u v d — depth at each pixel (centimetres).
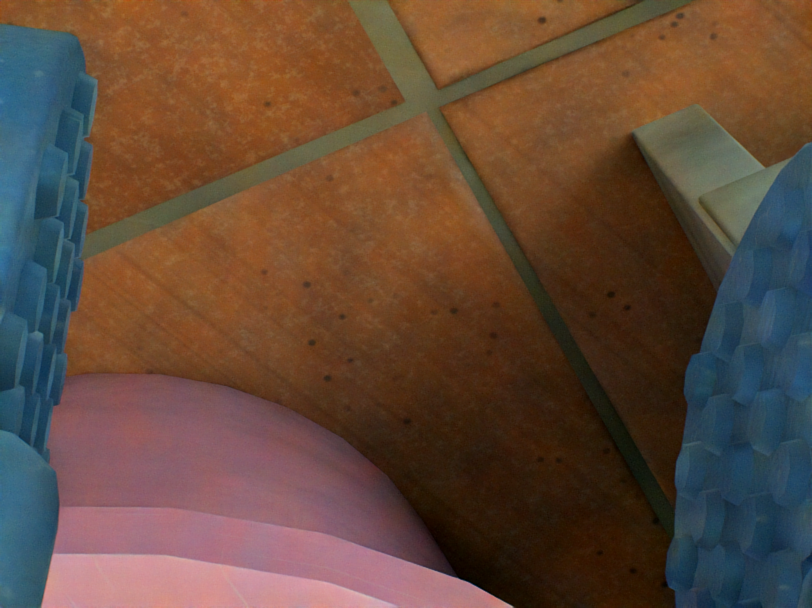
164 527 25.6
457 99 50.6
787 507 7.7
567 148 50.9
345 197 51.2
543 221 51.5
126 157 50.7
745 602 7.9
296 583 24.9
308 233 51.4
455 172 51.1
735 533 8.4
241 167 50.9
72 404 46.8
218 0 49.5
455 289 52.1
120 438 41.9
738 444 8.4
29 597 5.9
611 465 53.9
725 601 8.3
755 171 43.1
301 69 50.1
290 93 50.3
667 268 52.1
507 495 54.1
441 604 25.7
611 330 52.6
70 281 8.3
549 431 53.5
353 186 51.1
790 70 50.5
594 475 54.0
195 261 51.6
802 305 8.0
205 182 51.0
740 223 39.6
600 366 52.9
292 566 25.3
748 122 50.9
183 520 26.0
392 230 51.5
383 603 25.1
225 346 52.4
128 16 49.5
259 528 26.2
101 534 25.4
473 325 52.5
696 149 46.6
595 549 54.7
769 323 8.2
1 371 6.5
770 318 8.2
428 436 53.4
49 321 7.6
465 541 54.5
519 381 53.0
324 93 50.3
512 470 53.9
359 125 50.7
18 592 5.8
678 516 9.4
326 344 52.4
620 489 54.2
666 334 52.7
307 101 50.4
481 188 51.4
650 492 54.4
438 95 50.6
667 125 49.7
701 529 8.7
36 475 6.1
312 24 49.8
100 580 24.7
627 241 51.8
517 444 53.6
